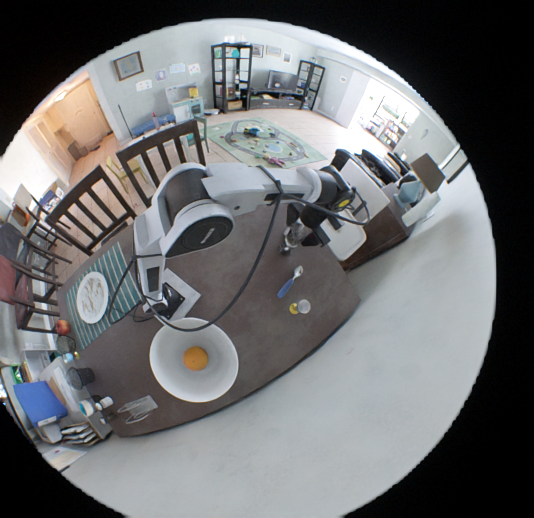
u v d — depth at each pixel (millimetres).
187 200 140
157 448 274
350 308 505
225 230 166
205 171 164
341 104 1834
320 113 2623
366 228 861
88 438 251
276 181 157
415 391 83
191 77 1219
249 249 553
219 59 915
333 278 533
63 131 1062
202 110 1965
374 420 106
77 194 466
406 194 510
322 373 336
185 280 523
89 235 691
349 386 222
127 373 435
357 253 1060
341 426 143
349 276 1086
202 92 1677
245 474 129
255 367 458
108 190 1586
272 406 327
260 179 158
